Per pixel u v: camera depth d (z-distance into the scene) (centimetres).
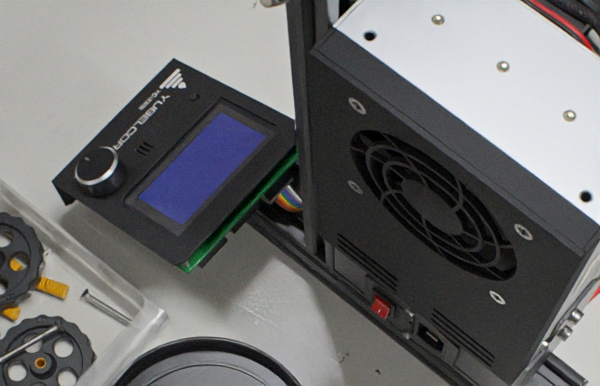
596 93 39.4
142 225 61.2
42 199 70.0
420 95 39.3
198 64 72.3
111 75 72.2
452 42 39.9
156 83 66.4
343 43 39.9
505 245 41.6
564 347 67.5
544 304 43.4
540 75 39.6
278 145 61.0
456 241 44.6
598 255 42.9
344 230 53.3
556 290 41.5
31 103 71.7
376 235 50.7
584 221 38.2
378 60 39.7
